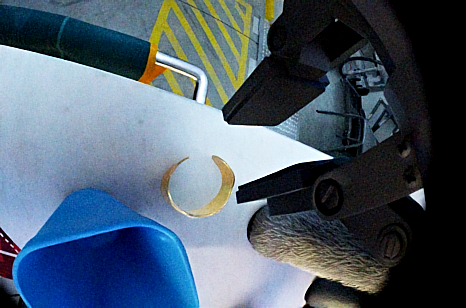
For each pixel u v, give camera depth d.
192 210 0.180
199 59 1.121
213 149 0.194
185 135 0.180
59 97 0.131
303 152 0.265
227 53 1.216
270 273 0.241
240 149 0.209
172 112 0.175
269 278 0.240
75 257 0.113
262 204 0.226
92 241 0.138
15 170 0.114
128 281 0.102
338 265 0.125
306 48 0.058
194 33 1.108
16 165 0.114
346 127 1.998
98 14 0.851
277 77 0.063
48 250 0.081
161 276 0.094
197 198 0.185
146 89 0.164
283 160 0.243
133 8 0.936
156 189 0.168
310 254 0.149
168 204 0.164
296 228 0.176
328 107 1.847
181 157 0.178
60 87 0.132
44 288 0.057
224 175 0.193
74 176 0.137
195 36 1.110
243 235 0.213
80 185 0.139
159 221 0.168
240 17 1.282
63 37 0.173
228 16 1.231
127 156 0.157
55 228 0.058
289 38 0.055
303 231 0.168
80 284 0.091
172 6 1.041
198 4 1.123
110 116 0.151
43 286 0.057
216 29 1.181
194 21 1.109
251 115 0.089
